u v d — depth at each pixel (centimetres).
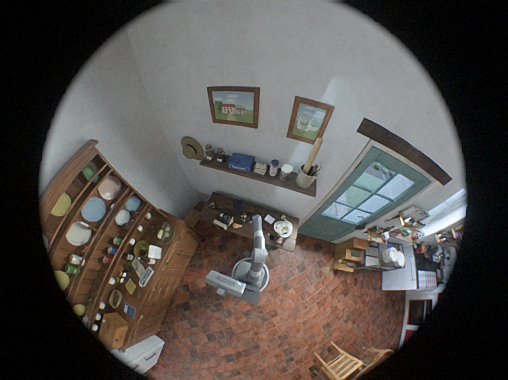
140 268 108.7
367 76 36.2
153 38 38.8
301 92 60.3
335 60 37.9
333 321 134.5
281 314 152.0
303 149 93.6
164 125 117.9
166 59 55.3
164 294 130.3
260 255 77.5
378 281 163.1
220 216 159.5
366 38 20.9
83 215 56.7
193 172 183.0
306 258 207.2
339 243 207.4
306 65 46.2
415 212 73.9
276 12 25.6
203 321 139.7
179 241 152.8
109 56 31.1
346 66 37.8
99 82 37.7
